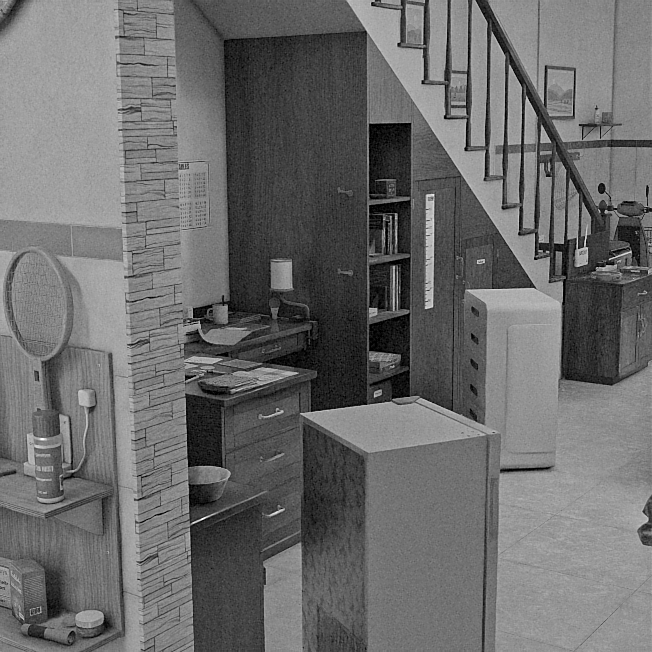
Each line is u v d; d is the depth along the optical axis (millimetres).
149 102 2330
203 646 2886
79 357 2446
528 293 5834
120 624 2509
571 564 4519
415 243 5912
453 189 6199
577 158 9784
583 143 9902
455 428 3408
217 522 2881
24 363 2559
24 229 2504
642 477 5595
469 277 6461
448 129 6077
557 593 4245
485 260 6605
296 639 3891
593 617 4036
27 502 2349
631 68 10213
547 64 9134
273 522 4570
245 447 4361
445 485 3302
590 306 7486
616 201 10497
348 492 3314
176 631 2575
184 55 5622
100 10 2266
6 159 2507
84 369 2442
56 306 2402
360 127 5444
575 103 9679
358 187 5506
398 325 5998
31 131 2444
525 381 5596
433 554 3326
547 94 9172
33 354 2474
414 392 6066
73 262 2426
